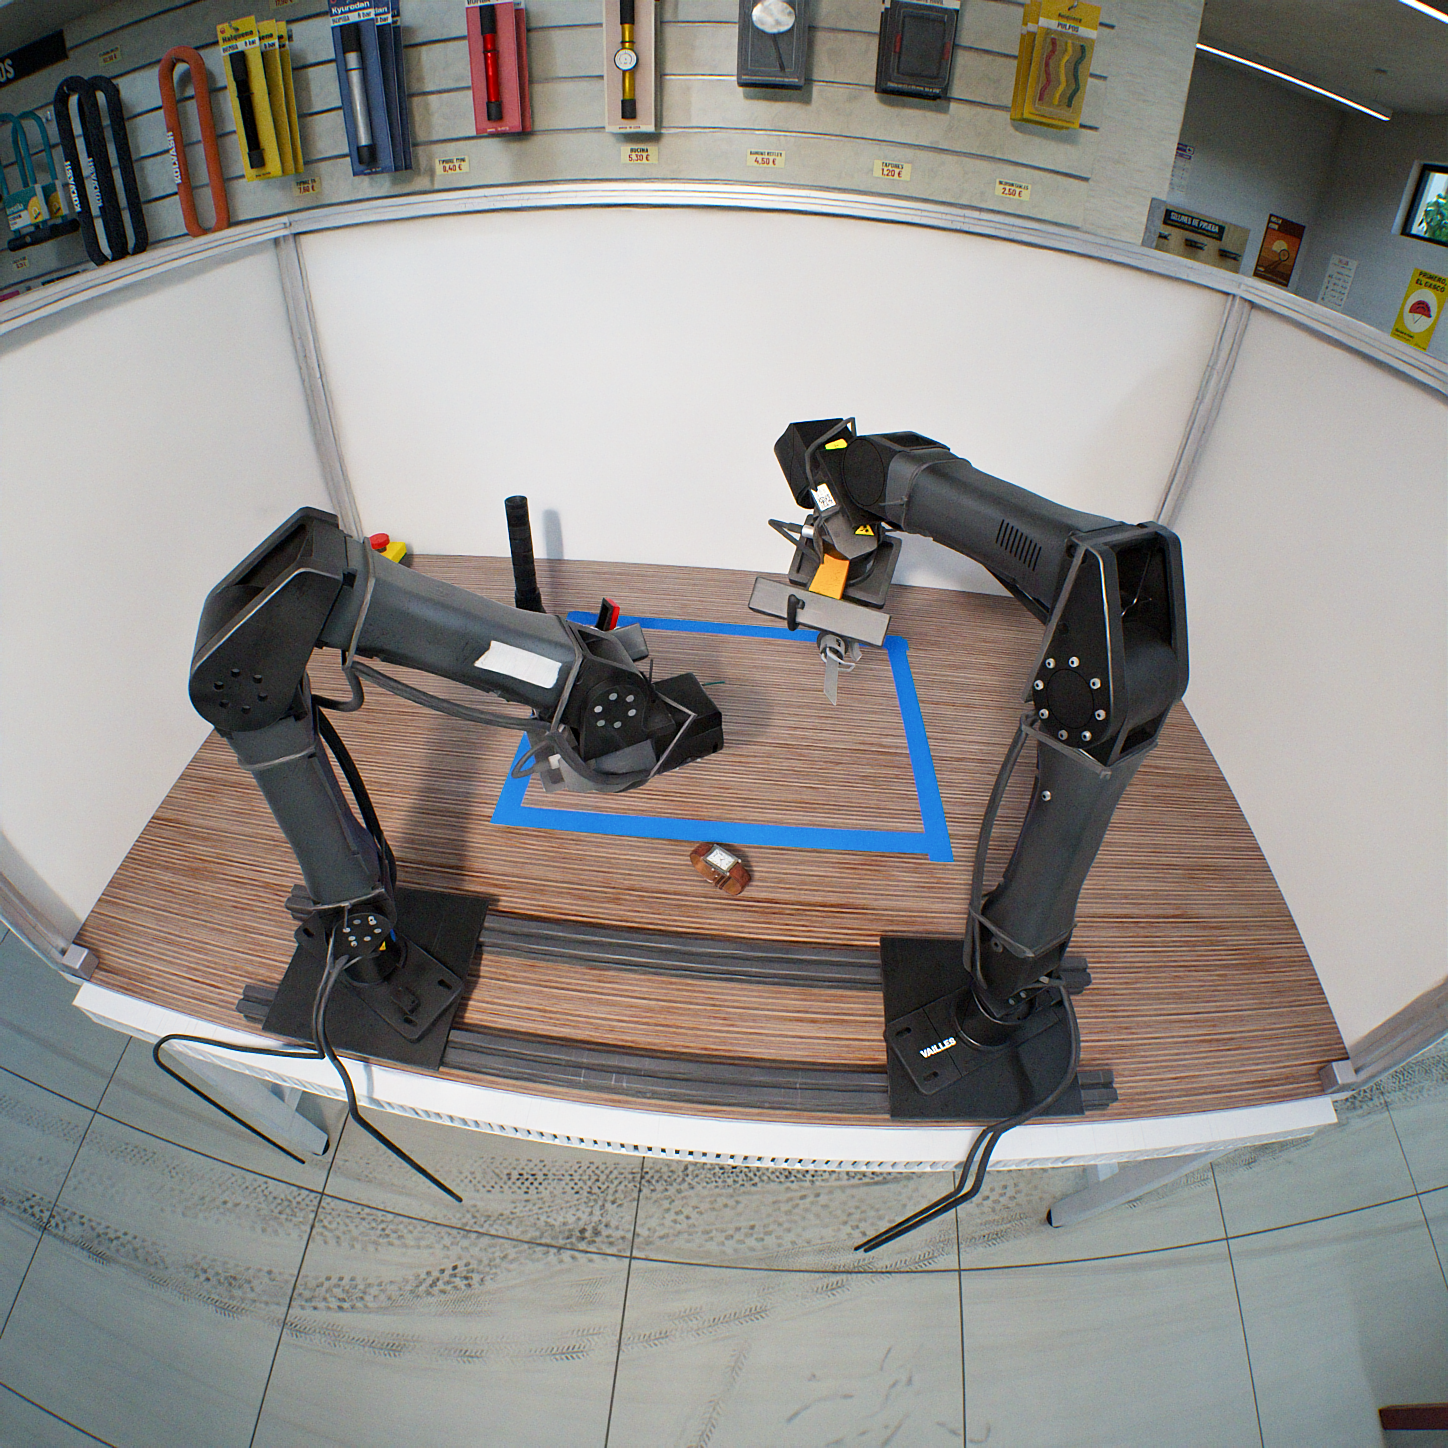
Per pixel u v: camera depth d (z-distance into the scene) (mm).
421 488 1202
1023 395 983
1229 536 901
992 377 972
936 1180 1163
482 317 990
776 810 854
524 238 904
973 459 1067
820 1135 574
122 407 675
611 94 956
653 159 1115
